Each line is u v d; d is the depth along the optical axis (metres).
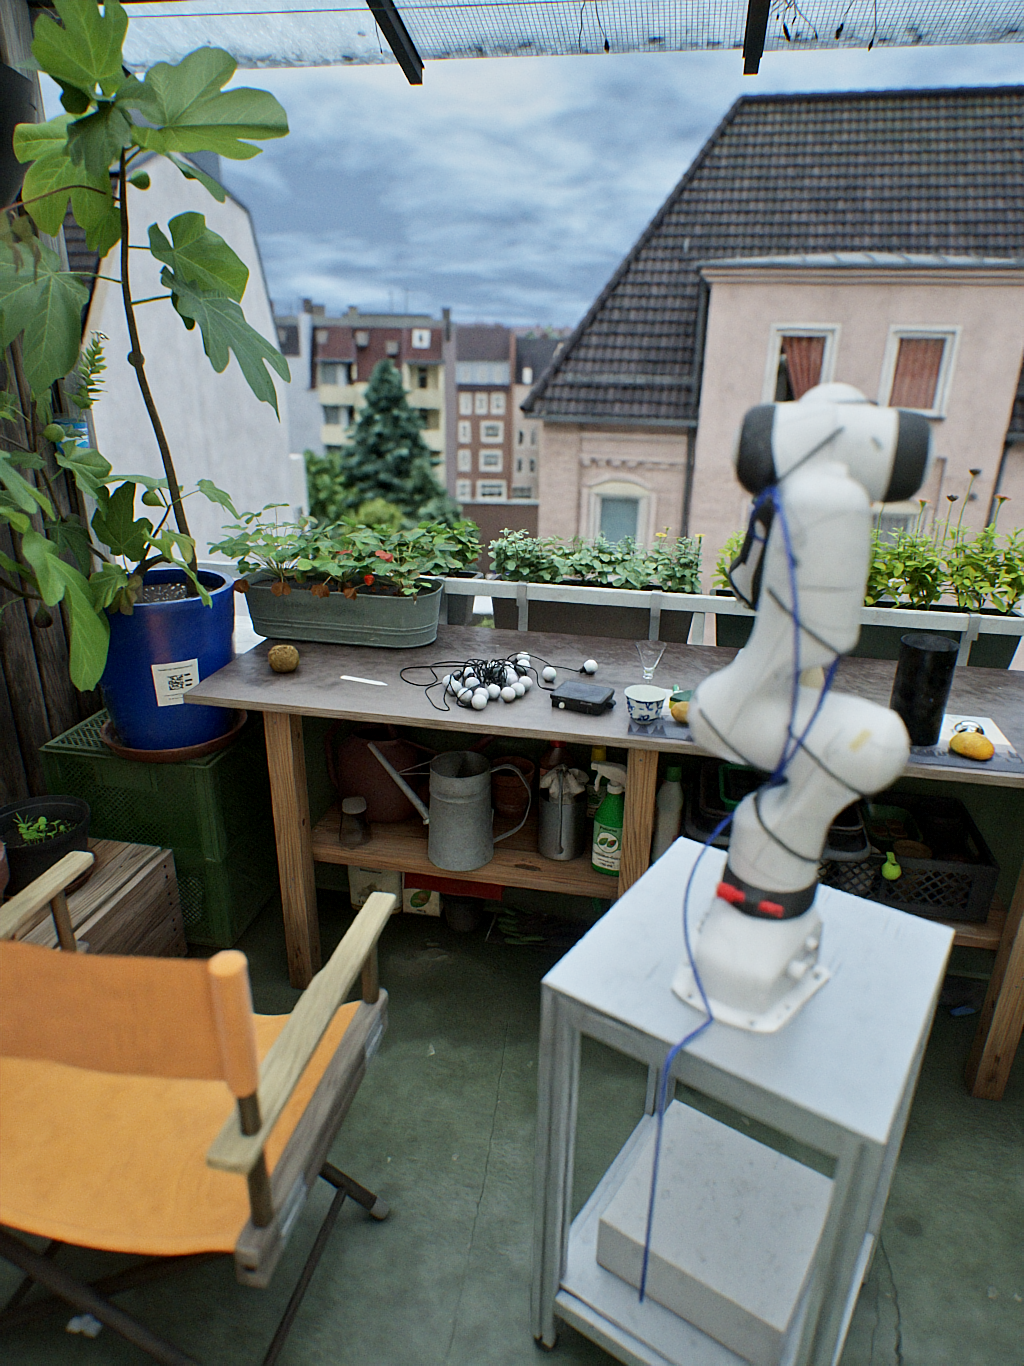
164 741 2.022
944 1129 1.762
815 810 1.001
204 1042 0.950
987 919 1.826
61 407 2.155
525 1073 1.874
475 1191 1.611
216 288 1.794
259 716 2.292
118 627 1.883
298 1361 1.336
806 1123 0.937
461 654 2.084
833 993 1.090
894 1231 1.555
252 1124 0.976
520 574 2.344
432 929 2.328
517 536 2.287
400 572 2.010
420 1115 1.767
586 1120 1.764
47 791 2.224
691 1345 1.232
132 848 2.073
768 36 1.981
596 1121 1.762
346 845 2.042
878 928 1.216
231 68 1.573
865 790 0.974
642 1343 1.243
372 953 1.357
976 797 2.027
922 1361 1.355
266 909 2.394
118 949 1.898
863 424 0.927
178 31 2.118
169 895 2.079
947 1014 2.069
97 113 1.489
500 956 2.231
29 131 1.628
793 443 0.941
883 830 1.975
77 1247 1.496
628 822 1.757
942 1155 1.705
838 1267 0.978
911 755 1.609
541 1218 1.256
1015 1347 1.377
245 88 1.579
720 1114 1.785
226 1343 1.358
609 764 1.877
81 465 1.853
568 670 1.997
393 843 2.054
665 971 1.122
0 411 1.605
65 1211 1.161
